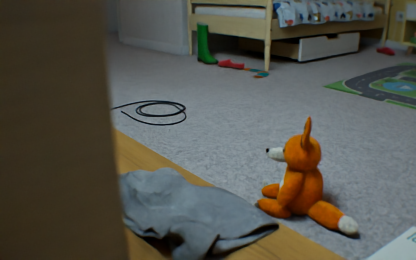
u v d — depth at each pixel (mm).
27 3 285
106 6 3877
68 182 355
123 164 1049
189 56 2694
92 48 335
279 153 795
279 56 2702
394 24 3148
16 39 288
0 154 303
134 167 1032
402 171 998
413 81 1996
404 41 2825
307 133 726
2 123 298
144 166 1038
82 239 384
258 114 1461
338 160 1070
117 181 395
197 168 1027
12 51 288
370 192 896
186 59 2581
